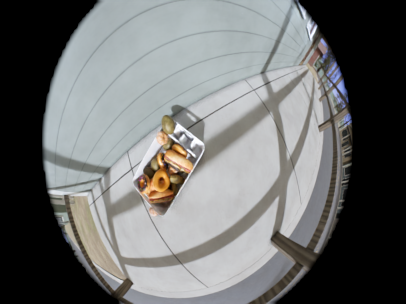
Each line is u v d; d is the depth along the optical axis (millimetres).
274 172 538
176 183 471
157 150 545
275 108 667
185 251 433
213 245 442
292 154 556
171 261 400
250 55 477
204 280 326
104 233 393
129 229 460
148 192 431
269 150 580
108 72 169
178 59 328
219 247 434
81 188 342
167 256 414
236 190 533
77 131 160
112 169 583
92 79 126
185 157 453
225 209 507
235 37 315
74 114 111
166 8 114
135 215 498
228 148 598
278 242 295
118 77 217
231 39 324
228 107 669
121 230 447
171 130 444
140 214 503
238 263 367
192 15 170
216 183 550
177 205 524
